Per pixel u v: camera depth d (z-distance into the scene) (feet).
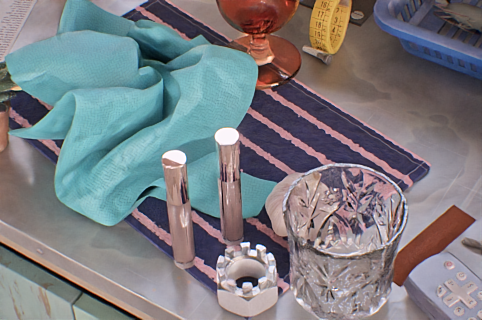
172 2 3.681
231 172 2.680
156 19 3.595
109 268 2.853
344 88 3.333
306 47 3.360
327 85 3.346
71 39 3.042
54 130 2.950
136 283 2.814
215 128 2.966
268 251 2.861
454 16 3.503
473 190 3.008
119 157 2.894
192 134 2.943
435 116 3.230
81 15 3.283
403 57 3.432
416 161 3.080
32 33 3.591
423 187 3.024
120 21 3.429
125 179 2.928
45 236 2.940
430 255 2.843
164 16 3.606
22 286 3.249
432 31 3.260
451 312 2.623
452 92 3.306
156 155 2.925
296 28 3.555
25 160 3.155
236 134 2.635
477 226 2.912
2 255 3.273
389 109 3.259
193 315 2.734
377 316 2.711
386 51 3.456
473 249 2.855
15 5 3.707
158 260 2.868
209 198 2.940
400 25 3.285
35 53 3.028
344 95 3.310
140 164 2.915
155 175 2.989
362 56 3.441
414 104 3.271
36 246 2.951
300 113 3.240
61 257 2.904
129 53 2.961
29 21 3.640
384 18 3.312
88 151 2.885
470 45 3.208
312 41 3.390
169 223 2.943
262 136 3.175
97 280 2.866
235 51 3.008
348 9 3.441
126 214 2.904
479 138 3.157
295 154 3.117
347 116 3.224
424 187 3.024
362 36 3.514
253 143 3.155
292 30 3.548
